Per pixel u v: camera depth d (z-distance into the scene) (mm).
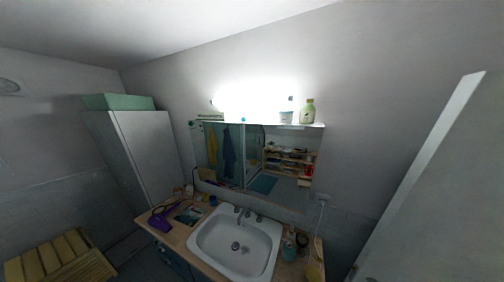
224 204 1055
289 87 583
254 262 733
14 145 802
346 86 493
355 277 561
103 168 1176
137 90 1131
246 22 527
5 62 741
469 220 342
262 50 578
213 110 828
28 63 800
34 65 818
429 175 337
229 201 1094
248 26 552
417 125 446
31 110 833
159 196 1083
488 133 274
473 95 263
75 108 987
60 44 703
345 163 591
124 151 839
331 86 514
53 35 619
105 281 1047
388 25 397
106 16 495
